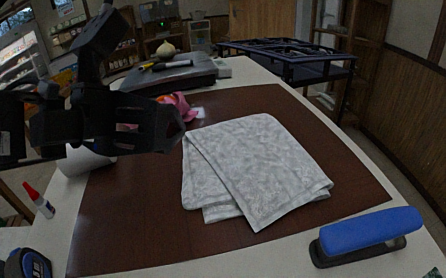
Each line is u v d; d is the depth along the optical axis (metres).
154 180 0.318
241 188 0.259
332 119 1.713
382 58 1.264
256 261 0.228
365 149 1.634
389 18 1.011
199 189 0.274
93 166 0.320
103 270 0.218
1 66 2.675
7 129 0.086
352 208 0.264
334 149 0.352
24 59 2.724
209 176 0.288
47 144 0.121
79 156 0.294
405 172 1.382
